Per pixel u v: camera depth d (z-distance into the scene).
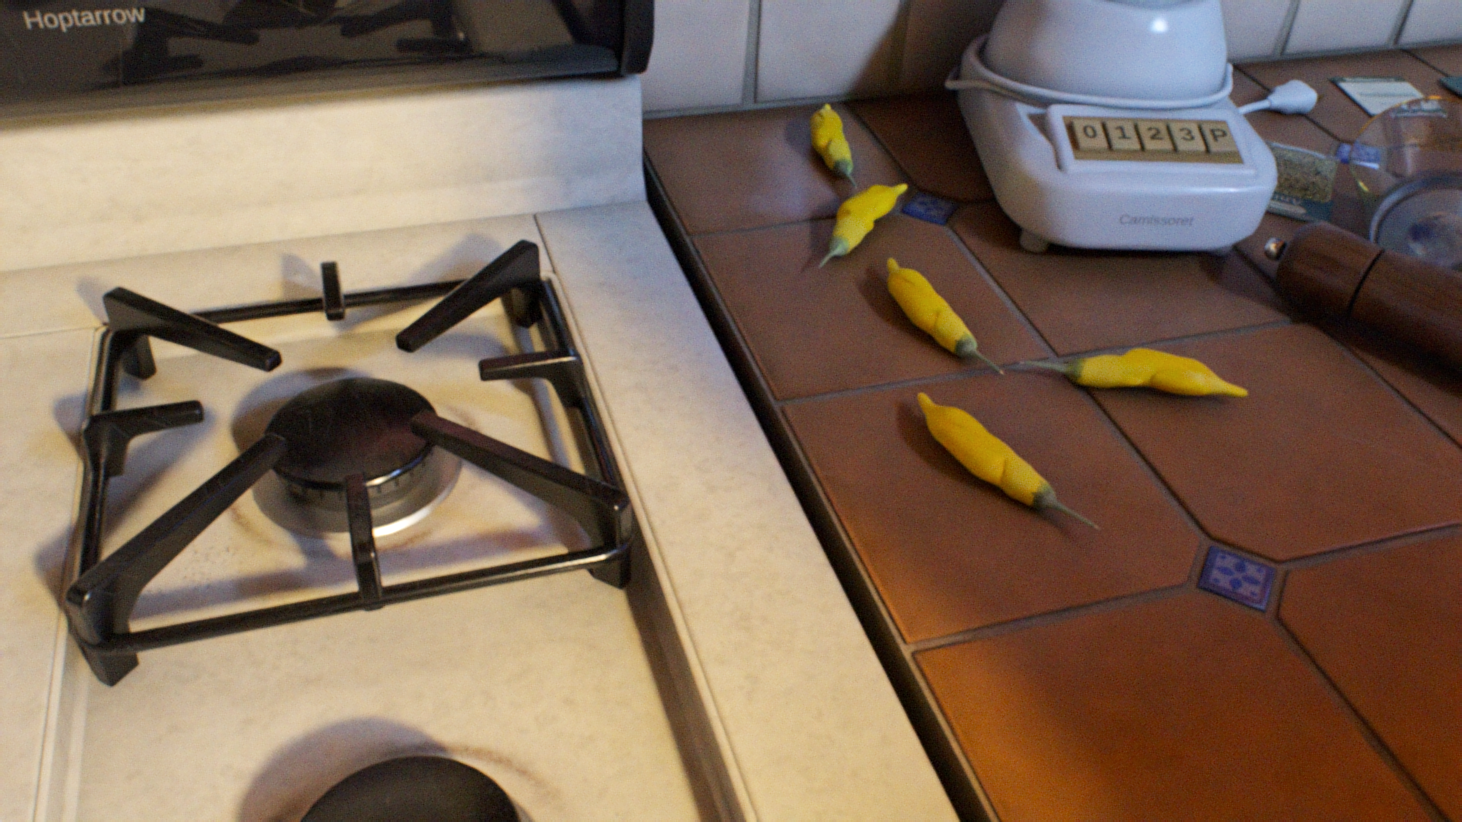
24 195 0.708
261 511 0.609
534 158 0.788
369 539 0.524
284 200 0.755
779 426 0.647
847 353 0.688
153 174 0.723
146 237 0.737
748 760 0.487
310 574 0.580
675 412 0.649
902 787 0.481
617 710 0.529
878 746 0.495
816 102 0.925
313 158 0.746
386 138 0.752
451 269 0.741
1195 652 0.534
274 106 0.728
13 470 0.592
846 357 0.685
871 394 0.660
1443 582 0.574
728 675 0.519
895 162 0.865
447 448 0.583
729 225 0.785
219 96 0.696
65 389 0.639
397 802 0.459
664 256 0.763
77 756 0.499
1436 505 0.613
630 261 0.757
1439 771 0.493
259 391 0.680
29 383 0.641
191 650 0.543
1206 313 0.736
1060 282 0.754
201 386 0.681
